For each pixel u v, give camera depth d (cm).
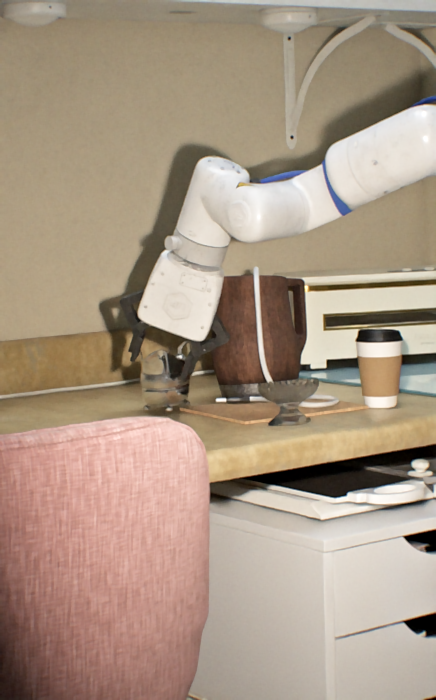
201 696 223.4
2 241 249.0
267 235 209.8
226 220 210.7
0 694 149.6
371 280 264.9
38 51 250.3
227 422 217.9
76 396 247.7
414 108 196.0
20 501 147.2
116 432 153.4
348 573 202.5
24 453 147.1
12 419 226.6
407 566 208.4
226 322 232.5
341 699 203.4
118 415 227.2
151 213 264.8
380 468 232.4
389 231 295.7
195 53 267.6
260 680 212.8
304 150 282.6
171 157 266.3
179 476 159.4
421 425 215.8
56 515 149.7
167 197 266.4
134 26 260.2
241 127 274.3
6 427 219.7
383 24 277.8
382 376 224.1
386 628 207.0
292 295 263.8
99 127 257.8
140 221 263.6
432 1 260.0
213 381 259.9
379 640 206.5
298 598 204.6
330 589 200.8
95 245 258.9
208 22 267.3
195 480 161.6
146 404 236.9
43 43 250.7
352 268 291.1
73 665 153.6
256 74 275.3
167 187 266.3
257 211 207.4
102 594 154.5
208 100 269.8
